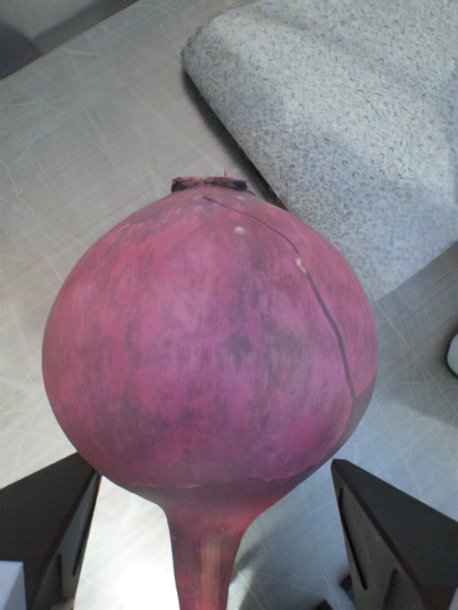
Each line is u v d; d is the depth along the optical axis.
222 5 0.260
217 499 0.098
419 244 0.218
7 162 0.234
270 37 0.229
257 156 0.231
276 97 0.224
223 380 0.083
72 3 0.259
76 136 0.239
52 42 0.272
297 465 0.096
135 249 0.092
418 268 0.214
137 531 0.210
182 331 0.083
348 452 0.224
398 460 0.226
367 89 0.236
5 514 0.093
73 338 0.091
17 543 0.084
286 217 0.102
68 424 0.096
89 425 0.091
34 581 0.075
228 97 0.229
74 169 0.236
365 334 0.100
